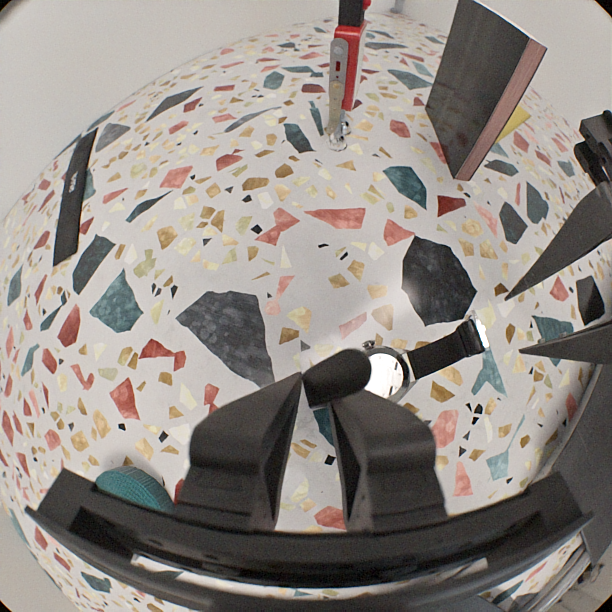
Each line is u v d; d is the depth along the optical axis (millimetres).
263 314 245
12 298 260
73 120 307
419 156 290
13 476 187
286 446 104
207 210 274
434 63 367
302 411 223
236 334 241
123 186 292
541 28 198
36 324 248
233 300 249
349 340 237
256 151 294
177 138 309
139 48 282
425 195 274
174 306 249
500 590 142
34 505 179
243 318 244
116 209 282
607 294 239
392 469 62
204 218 272
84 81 259
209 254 261
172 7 239
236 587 173
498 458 202
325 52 367
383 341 236
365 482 63
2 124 174
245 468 64
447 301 244
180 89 347
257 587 173
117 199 287
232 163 290
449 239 260
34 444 207
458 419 216
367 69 347
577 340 78
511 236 261
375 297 246
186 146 303
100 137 330
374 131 301
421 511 51
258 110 316
